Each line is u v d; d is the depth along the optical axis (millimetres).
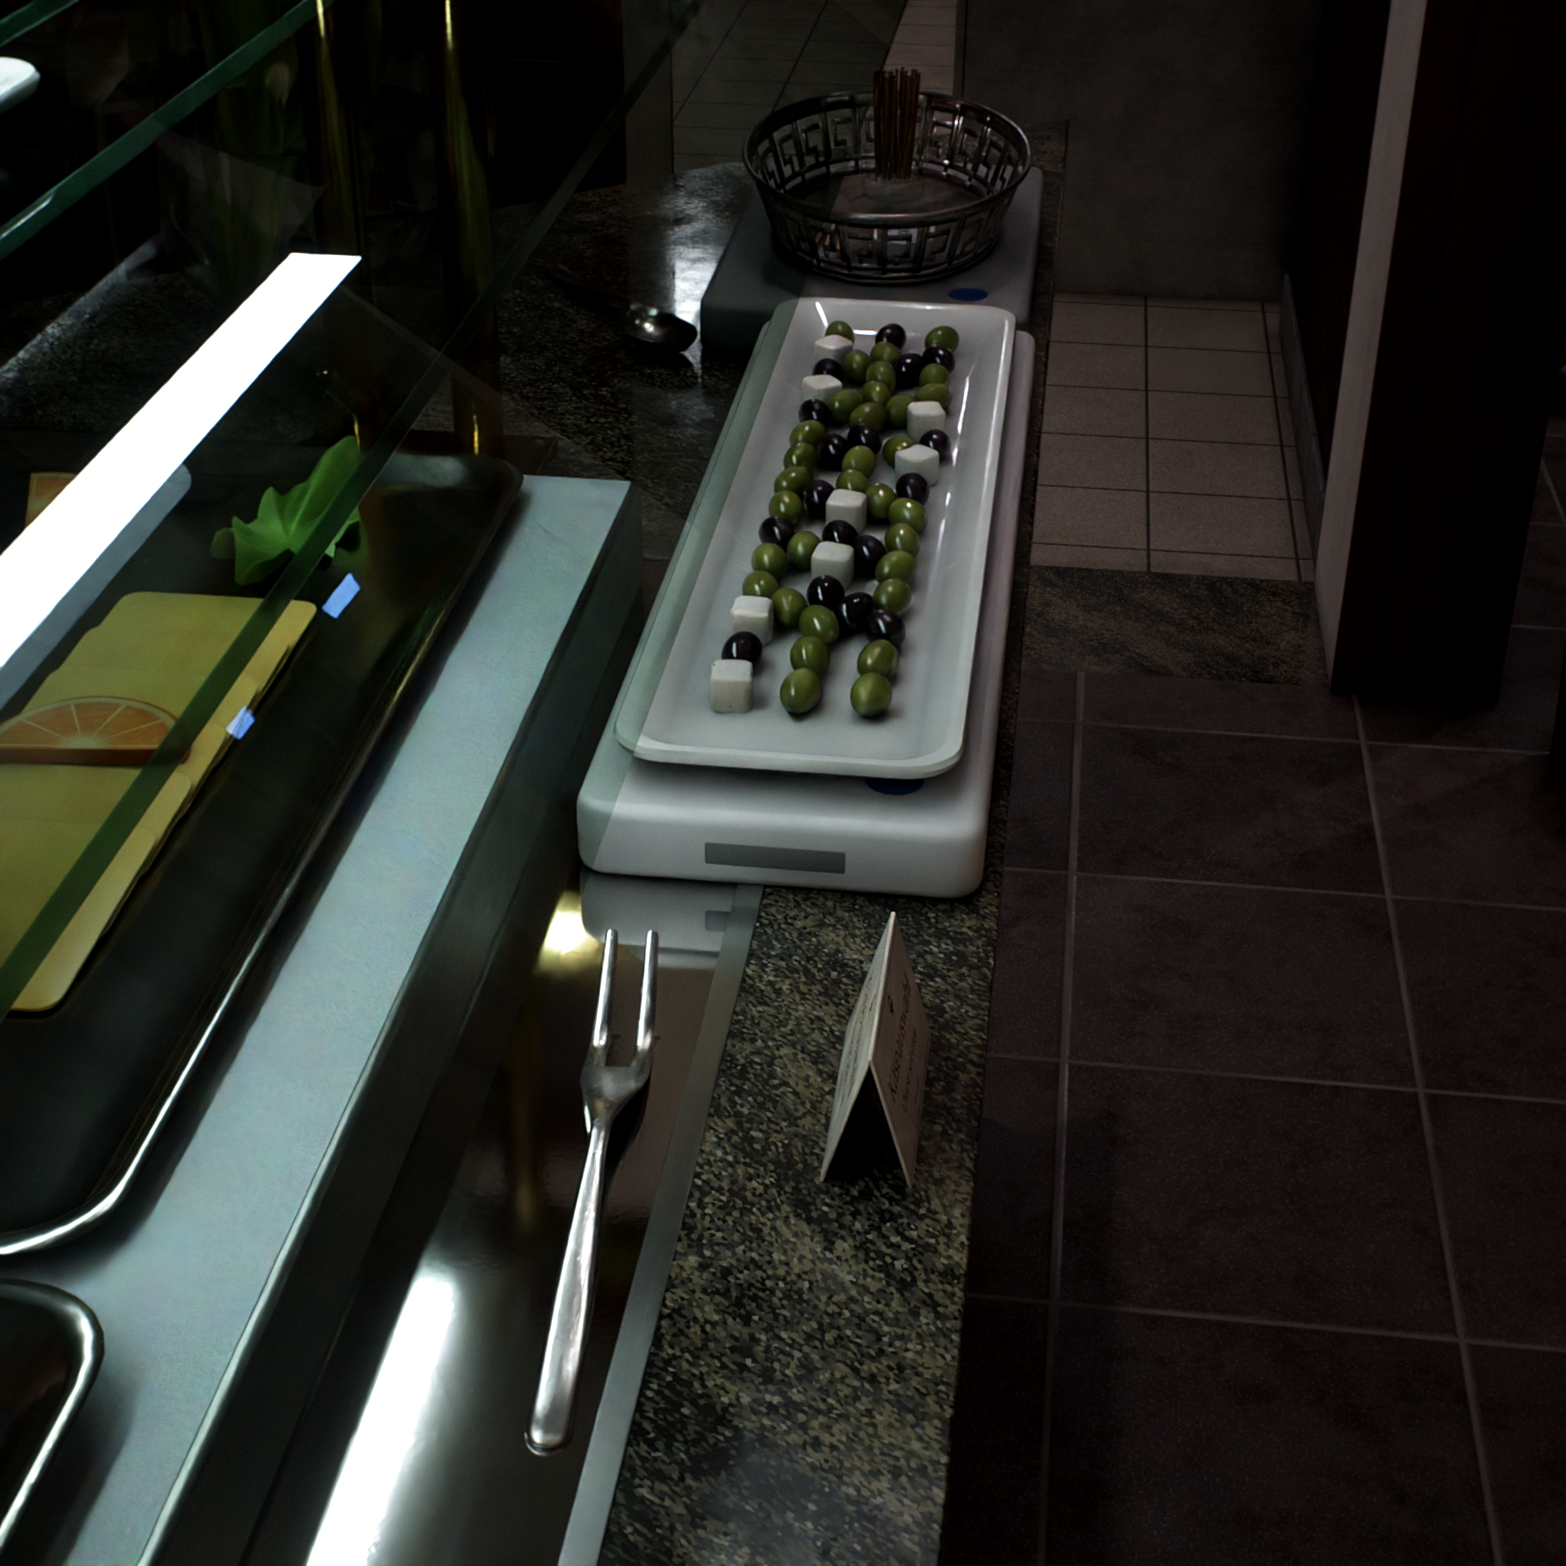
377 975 736
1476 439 2711
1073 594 3132
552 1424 642
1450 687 2871
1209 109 3974
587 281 1438
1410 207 2594
